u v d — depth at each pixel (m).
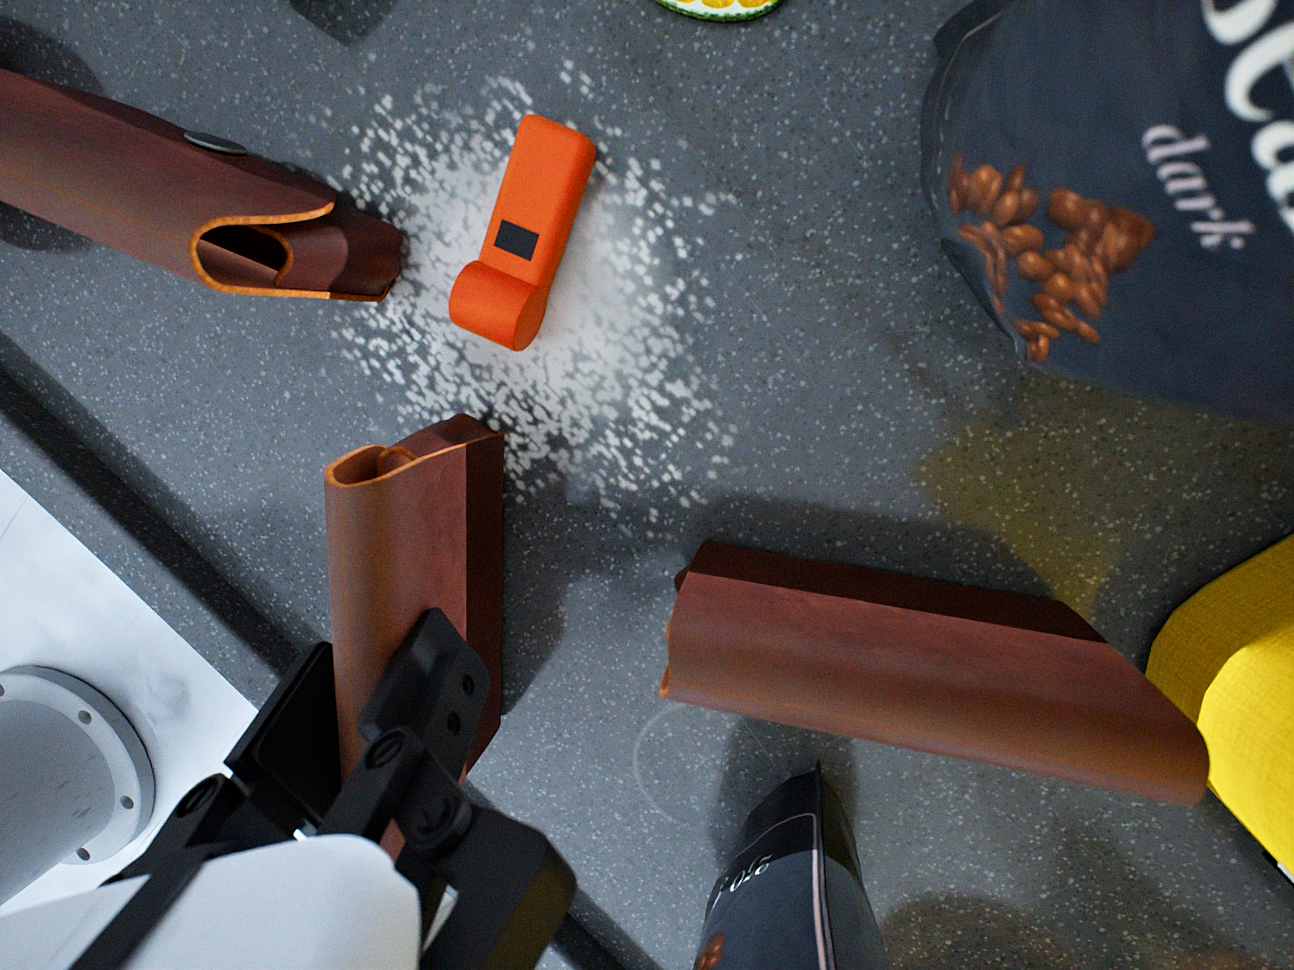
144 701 0.363
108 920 0.104
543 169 0.181
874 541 0.202
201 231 0.140
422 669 0.161
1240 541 0.183
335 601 0.154
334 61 0.198
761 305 0.192
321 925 0.089
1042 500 0.190
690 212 0.189
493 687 0.227
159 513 0.250
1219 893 0.208
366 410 0.223
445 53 0.191
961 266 0.174
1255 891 0.206
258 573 0.248
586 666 0.231
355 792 0.128
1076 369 0.124
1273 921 0.207
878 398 0.192
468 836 0.118
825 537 0.205
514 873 0.108
